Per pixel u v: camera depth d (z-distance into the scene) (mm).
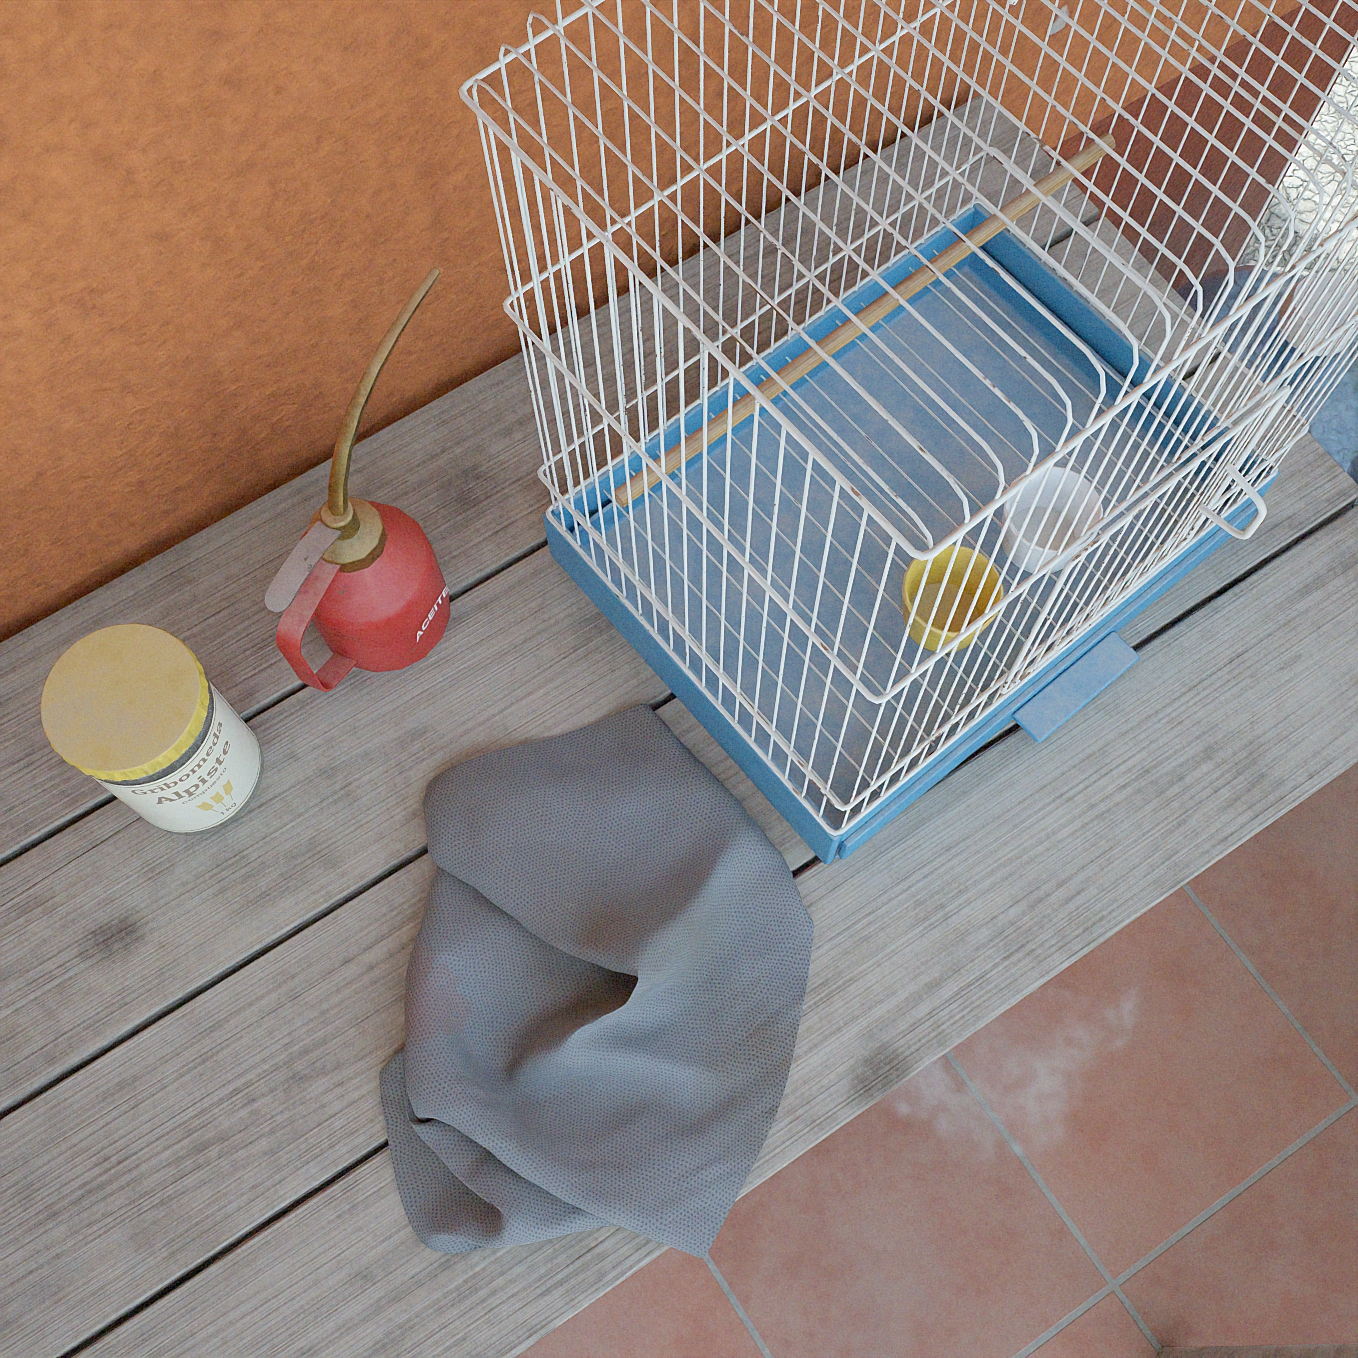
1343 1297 1372
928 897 816
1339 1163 1414
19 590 870
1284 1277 1379
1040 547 805
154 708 730
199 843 832
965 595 832
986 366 926
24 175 641
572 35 763
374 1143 774
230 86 666
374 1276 750
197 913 818
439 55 722
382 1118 778
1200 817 830
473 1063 771
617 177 879
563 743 847
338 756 850
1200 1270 1382
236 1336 741
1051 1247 1391
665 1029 789
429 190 795
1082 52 1072
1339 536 891
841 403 918
